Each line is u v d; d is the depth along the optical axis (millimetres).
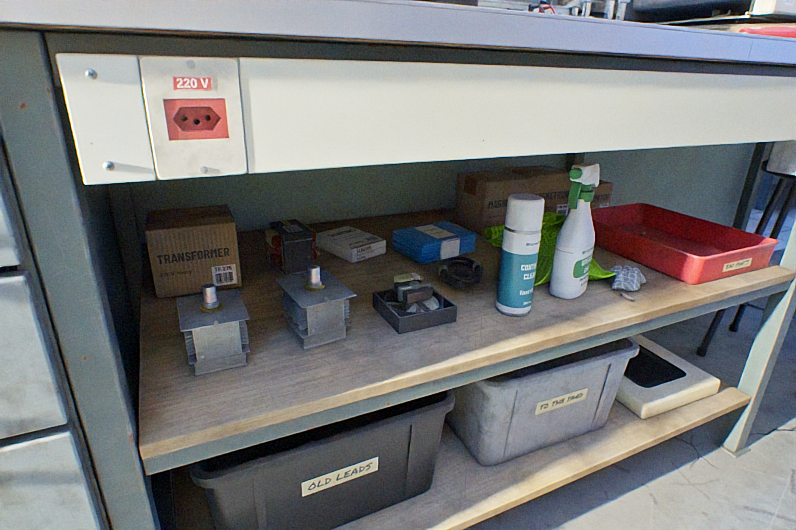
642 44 557
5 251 367
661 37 566
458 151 517
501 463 909
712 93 662
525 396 850
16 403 409
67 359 430
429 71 471
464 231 1053
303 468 681
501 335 724
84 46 364
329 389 593
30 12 317
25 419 416
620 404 1079
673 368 1156
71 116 359
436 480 867
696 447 1194
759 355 1086
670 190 1847
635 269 896
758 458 1163
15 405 409
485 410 841
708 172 1912
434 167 1359
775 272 987
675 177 1833
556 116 558
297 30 393
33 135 363
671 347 1637
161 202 1083
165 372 617
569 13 1077
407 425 727
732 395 1117
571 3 1060
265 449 923
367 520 786
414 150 494
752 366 1104
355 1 405
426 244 973
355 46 453
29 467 432
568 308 813
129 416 479
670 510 1018
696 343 1665
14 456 423
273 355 660
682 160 1817
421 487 827
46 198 381
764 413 1321
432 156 506
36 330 396
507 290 769
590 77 560
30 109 357
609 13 947
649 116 624
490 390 803
